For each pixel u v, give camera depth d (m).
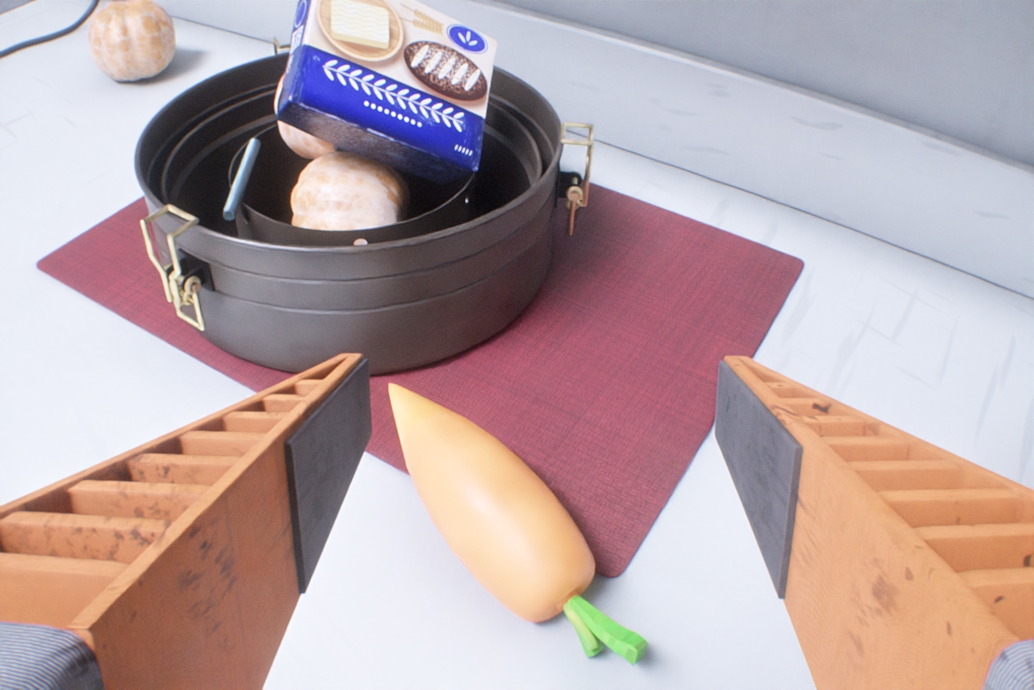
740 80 0.500
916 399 0.409
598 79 0.552
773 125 0.506
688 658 0.304
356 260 0.353
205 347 0.411
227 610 0.085
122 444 0.366
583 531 0.342
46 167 0.537
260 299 0.369
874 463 0.094
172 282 0.361
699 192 0.540
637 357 0.419
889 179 0.484
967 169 0.455
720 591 0.325
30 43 0.686
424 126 0.401
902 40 0.451
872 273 0.485
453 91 0.412
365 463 0.366
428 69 0.405
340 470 0.132
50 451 0.361
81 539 0.077
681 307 0.449
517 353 0.418
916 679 0.068
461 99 0.415
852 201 0.505
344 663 0.297
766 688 0.295
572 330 0.432
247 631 0.091
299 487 0.109
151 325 0.422
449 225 0.422
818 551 0.096
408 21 0.400
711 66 0.508
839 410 0.117
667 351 0.423
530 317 0.438
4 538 0.078
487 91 0.424
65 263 0.457
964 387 0.416
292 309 0.370
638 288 0.459
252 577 0.093
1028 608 0.065
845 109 0.477
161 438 0.103
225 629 0.085
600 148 0.575
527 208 0.391
